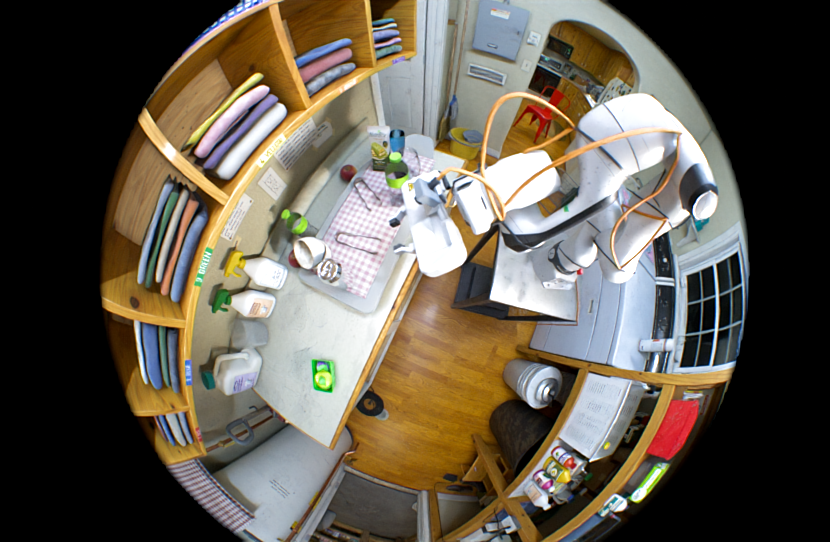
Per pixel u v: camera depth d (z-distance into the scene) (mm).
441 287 1521
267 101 148
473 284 1278
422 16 423
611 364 531
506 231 345
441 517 631
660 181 118
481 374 1359
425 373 1357
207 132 84
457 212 1685
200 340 287
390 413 1262
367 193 594
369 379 1220
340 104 515
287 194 546
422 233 304
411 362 1376
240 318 476
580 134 153
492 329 1448
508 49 621
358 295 515
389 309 593
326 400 508
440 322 1456
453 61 891
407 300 1368
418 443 1191
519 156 229
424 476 1079
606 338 642
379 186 602
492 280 648
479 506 796
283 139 215
